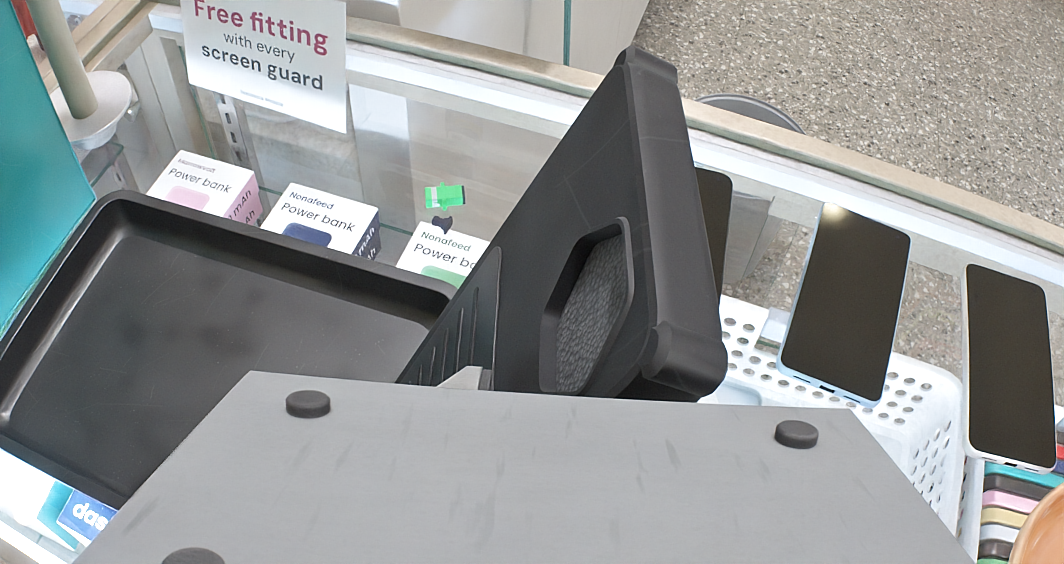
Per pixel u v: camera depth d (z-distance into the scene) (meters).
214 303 0.483
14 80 0.421
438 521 0.083
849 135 1.964
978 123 2.030
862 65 2.139
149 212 0.502
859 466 0.098
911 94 2.079
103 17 0.659
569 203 0.175
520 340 0.176
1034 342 0.471
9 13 0.398
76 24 0.715
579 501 0.089
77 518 0.507
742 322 0.613
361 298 0.486
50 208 0.489
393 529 0.081
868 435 0.108
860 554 0.078
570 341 0.160
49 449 0.421
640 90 0.164
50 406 0.437
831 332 0.475
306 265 0.487
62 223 0.506
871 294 0.491
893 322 0.479
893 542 0.080
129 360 0.458
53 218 0.495
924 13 2.330
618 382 0.129
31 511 0.506
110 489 0.405
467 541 0.080
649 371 0.123
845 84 2.083
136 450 0.425
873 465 0.099
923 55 2.193
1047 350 0.468
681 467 0.098
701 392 0.126
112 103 0.554
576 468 0.097
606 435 0.106
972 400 0.447
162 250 0.506
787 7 2.281
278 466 0.092
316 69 0.536
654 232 0.137
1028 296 0.493
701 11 2.239
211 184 0.713
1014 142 1.995
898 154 1.934
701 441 0.105
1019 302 0.490
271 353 0.465
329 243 0.677
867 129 1.982
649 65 0.172
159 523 0.077
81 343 0.463
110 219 0.506
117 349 0.462
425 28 0.725
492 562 0.076
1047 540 0.391
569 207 0.174
